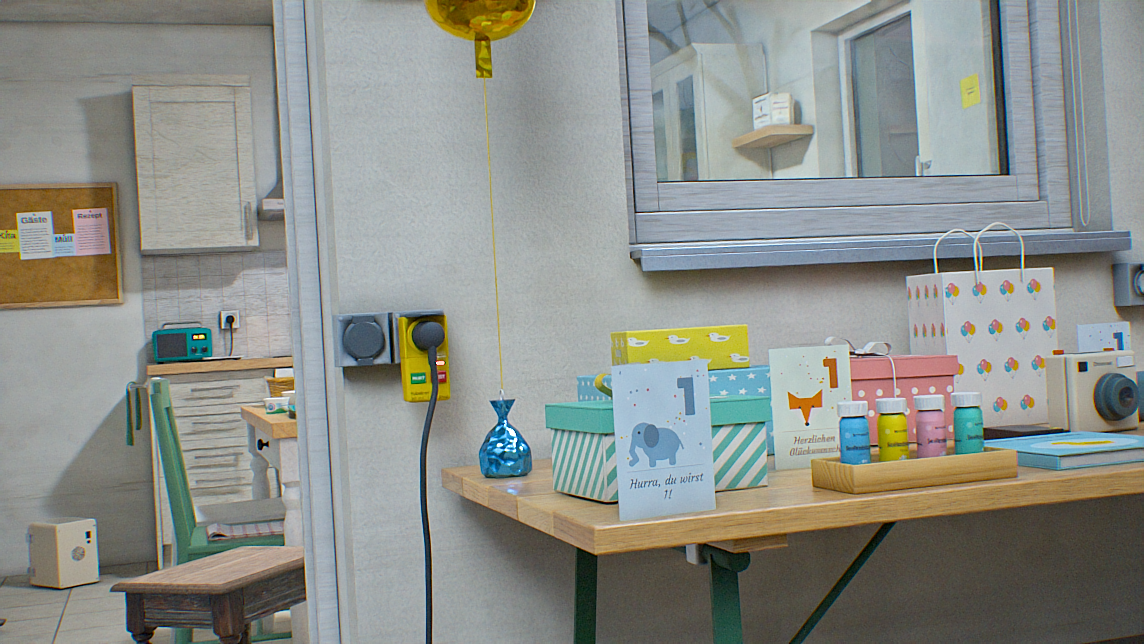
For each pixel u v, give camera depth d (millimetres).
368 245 1870
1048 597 2212
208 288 6134
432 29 1907
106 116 6021
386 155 1881
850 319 2108
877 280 2125
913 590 2132
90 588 5410
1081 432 1656
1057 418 1812
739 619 1375
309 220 2037
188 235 5802
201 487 5553
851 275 2111
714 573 1374
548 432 1947
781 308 2070
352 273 1862
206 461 5569
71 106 5975
